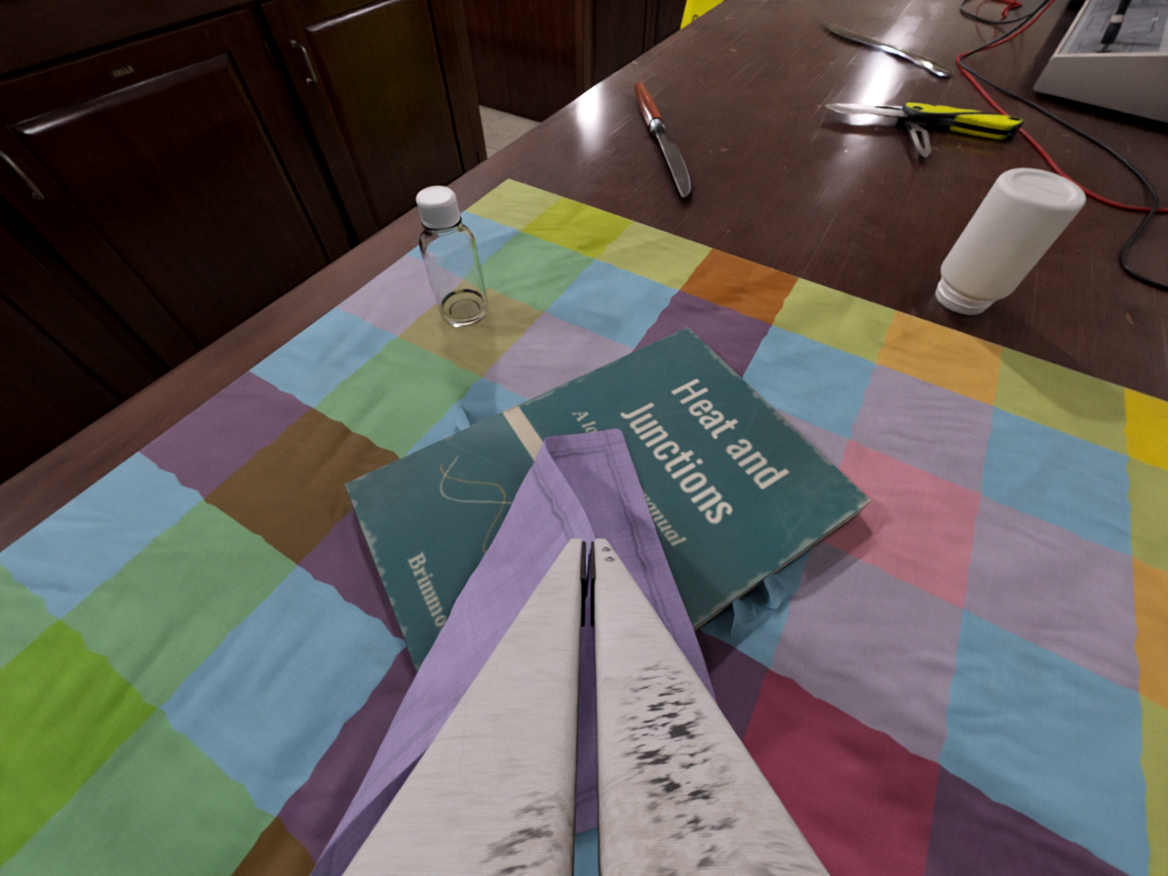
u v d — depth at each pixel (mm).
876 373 328
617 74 617
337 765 198
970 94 600
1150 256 411
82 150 984
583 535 186
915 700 215
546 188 457
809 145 516
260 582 240
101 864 180
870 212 443
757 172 481
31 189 947
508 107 2542
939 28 741
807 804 193
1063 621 236
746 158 497
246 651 222
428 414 301
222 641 224
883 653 226
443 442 272
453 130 1769
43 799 190
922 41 707
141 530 254
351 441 289
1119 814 193
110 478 272
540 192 451
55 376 1092
